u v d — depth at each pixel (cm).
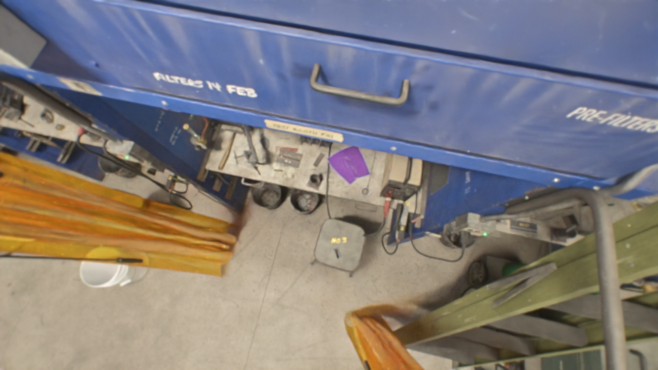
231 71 46.1
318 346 212.6
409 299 223.2
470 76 35.7
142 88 59.2
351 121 52.8
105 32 43.7
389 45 35.2
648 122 36.5
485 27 29.0
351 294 224.4
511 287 94.0
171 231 240.7
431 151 60.2
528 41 29.4
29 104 175.0
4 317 219.3
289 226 242.0
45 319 218.8
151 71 51.6
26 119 172.2
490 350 156.4
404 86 38.5
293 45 37.4
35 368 208.3
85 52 53.0
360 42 35.3
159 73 51.6
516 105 38.9
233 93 52.6
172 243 237.4
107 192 188.5
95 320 218.5
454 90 38.8
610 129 39.4
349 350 211.7
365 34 33.1
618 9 24.7
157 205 202.4
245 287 226.1
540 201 67.9
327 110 51.0
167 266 231.4
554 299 76.4
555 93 35.3
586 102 35.6
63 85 69.9
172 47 43.5
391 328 216.5
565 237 142.6
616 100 34.3
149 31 41.1
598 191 57.8
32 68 65.1
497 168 61.0
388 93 42.4
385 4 29.0
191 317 219.1
